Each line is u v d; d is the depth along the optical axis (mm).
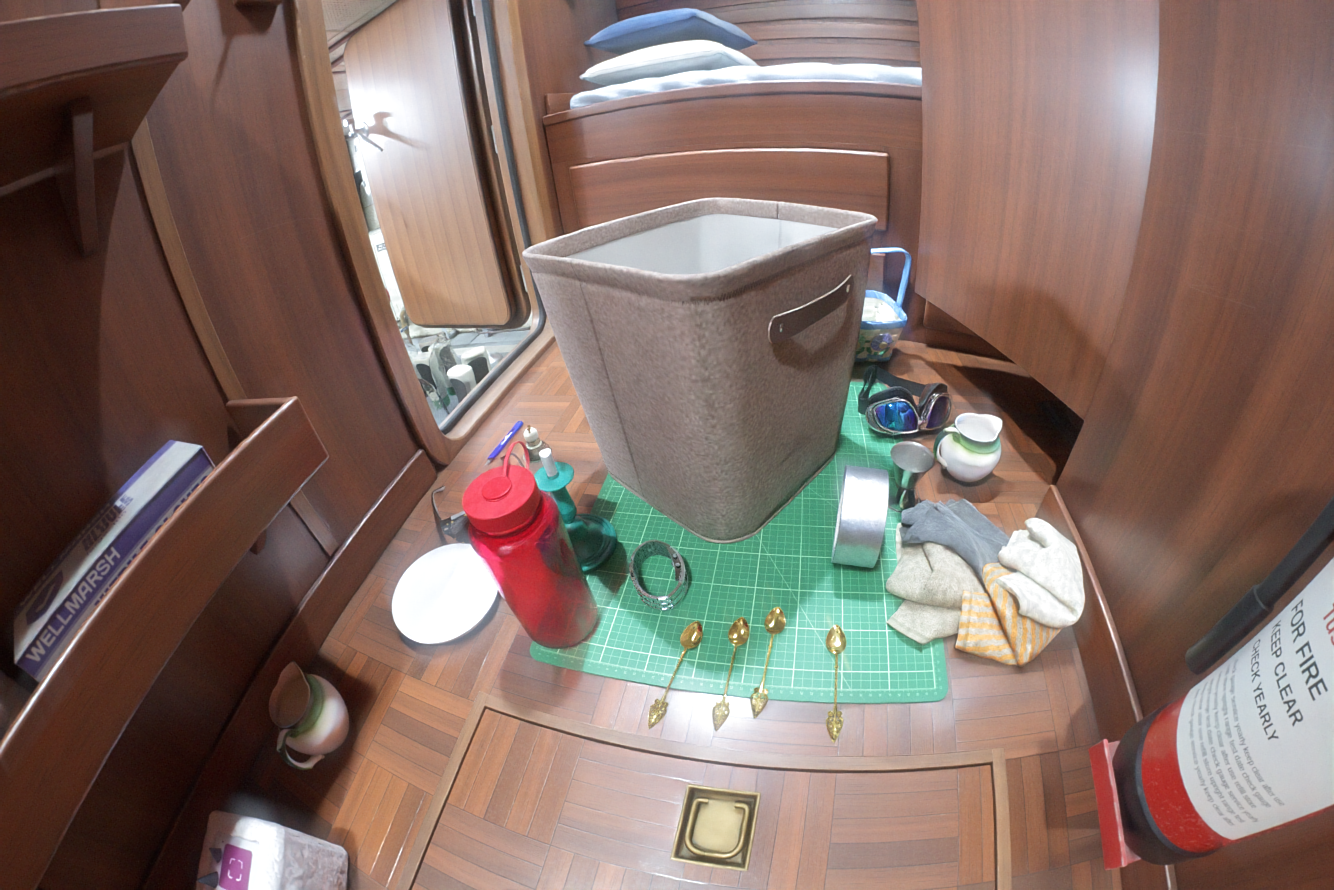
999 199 498
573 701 416
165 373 264
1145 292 280
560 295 481
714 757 359
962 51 432
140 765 167
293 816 268
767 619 470
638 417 507
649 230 624
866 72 676
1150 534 278
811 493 618
